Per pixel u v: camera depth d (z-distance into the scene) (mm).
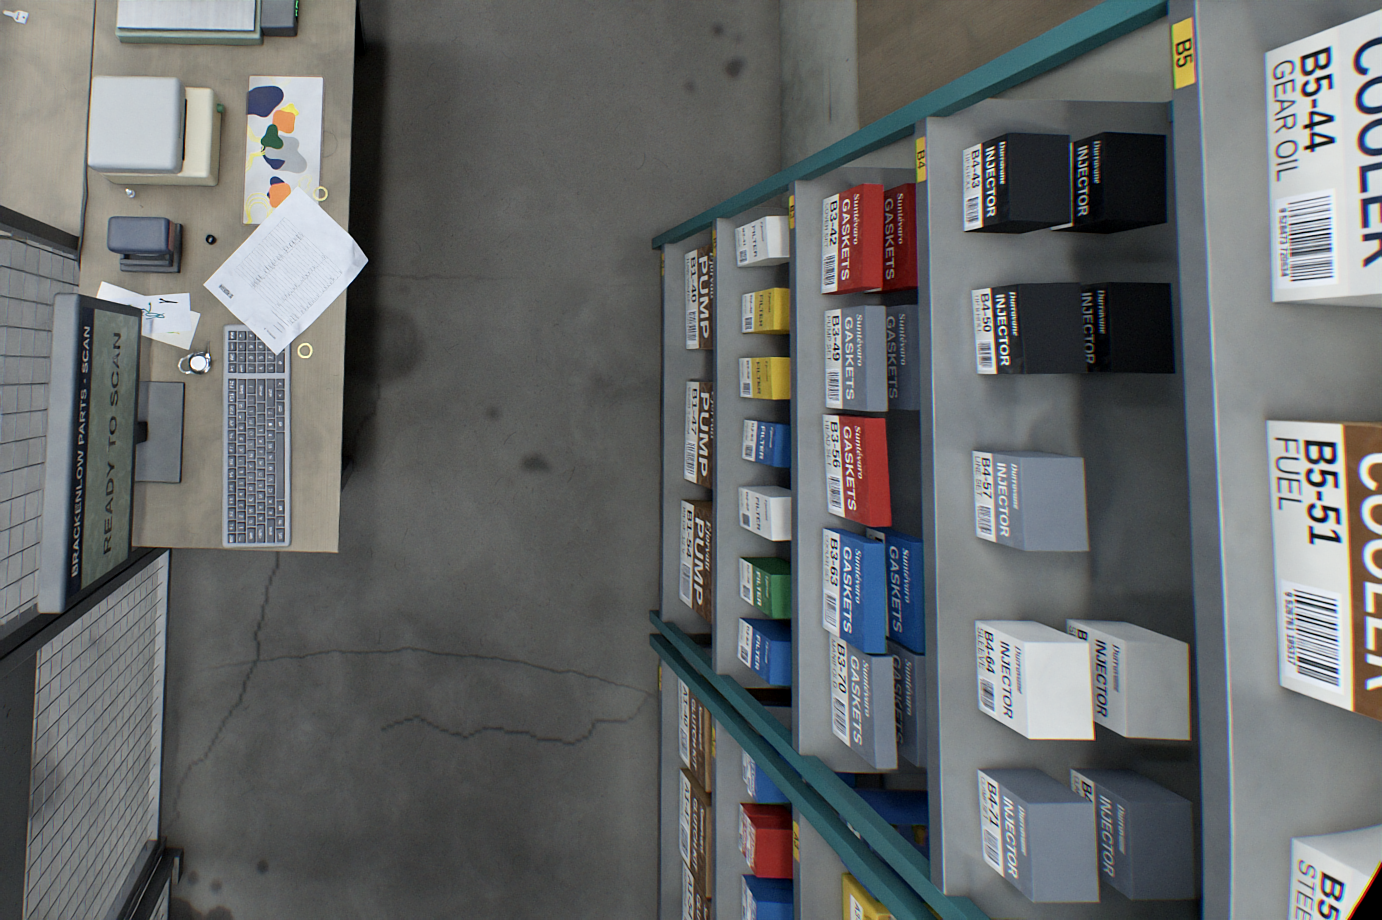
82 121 1556
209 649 2406
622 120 2525
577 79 2535
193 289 1531
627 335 2475
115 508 1304
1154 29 1259
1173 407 1146
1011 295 1082
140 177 1480
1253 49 774
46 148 1552
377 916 2349
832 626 1478
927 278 1167
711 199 2506
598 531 2431
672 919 2234
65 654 2405
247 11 1514
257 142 1548
